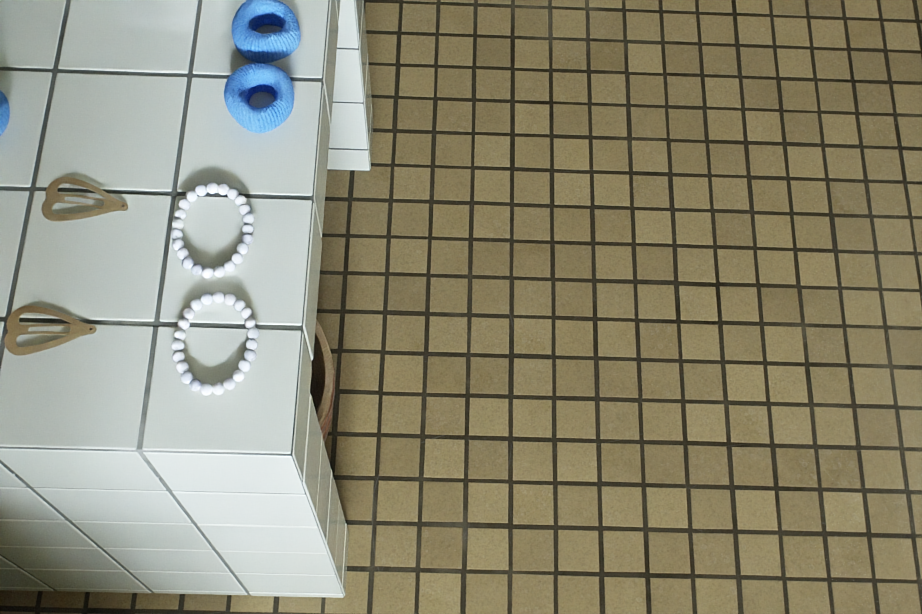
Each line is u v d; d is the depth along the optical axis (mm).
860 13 1586
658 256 1427
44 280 819
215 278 824
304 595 1239
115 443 774
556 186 1460
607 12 1570
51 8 910
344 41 1218
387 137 1479
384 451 1316
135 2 915
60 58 892
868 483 1324
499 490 1304
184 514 928
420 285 1399
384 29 1545
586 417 1342
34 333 799
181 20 910
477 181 1459
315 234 866
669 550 1284
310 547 1026
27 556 1079
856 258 1437
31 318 808
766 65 1546
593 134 1493
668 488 1312
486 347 1371
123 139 866
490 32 1550
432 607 1250
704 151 1489
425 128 1487
